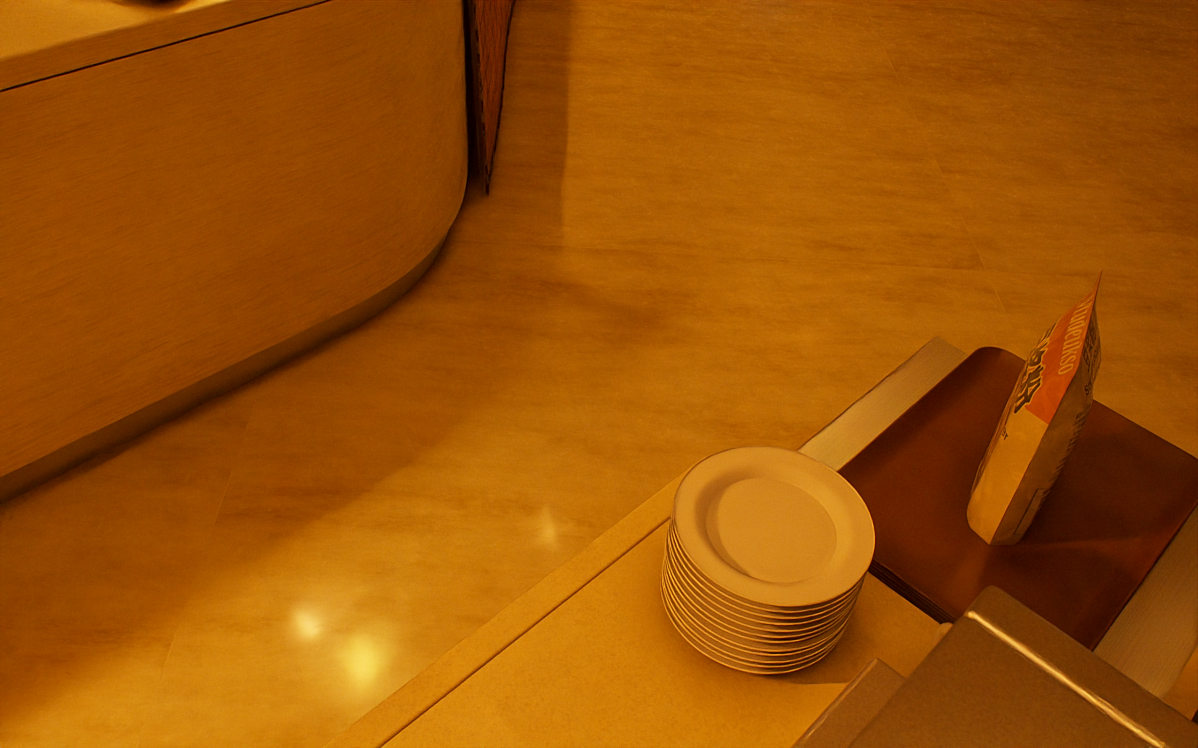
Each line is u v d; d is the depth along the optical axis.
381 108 2.128
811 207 3.014
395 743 0.749
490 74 2.869
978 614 0.397
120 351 1.951
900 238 2.938
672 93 3.451
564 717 0.776
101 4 1.693
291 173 2.030
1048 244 2.987
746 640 0.783
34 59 1.572
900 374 1.258
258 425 2.187
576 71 3.503
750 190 3.051
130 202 1.809
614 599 0.858
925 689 0.370
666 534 0.914
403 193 2.312
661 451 2.240
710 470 0.833
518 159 3.058
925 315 2.684
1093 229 3.069
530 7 3.846
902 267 2.833
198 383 2.181
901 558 1.003
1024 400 0.939
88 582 1.870
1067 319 0.974
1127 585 0.988
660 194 2.990
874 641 0.852
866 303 2.698
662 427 2.294
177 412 2.179
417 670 1.802
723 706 0.795
